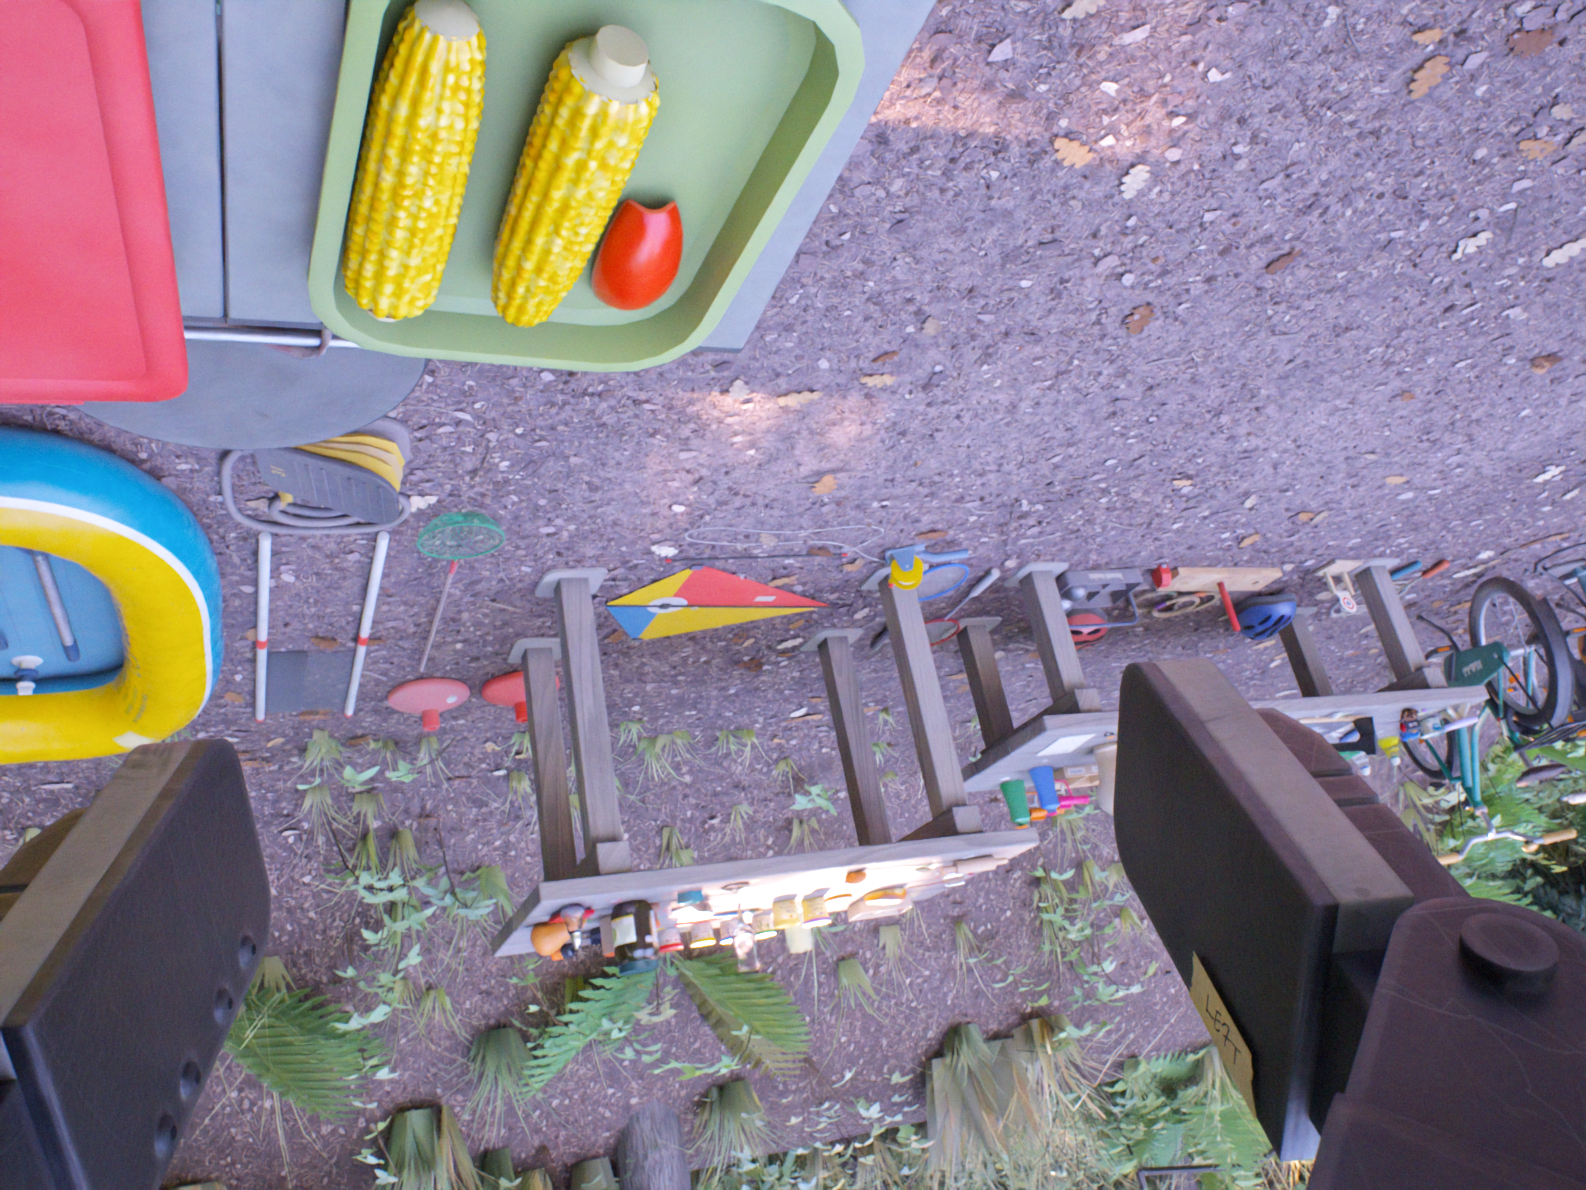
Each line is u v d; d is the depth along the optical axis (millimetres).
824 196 647
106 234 492
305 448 2150
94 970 85
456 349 659
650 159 594
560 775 3129
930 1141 5025
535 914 2608
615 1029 4122
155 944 94
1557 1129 62
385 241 551
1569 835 4493
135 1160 89
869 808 3390
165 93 515
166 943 96
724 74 555
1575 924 9705
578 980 4415
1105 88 1772
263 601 2693
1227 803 93
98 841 94
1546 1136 62
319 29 501
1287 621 3964
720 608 3255
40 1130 80
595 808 2688
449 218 554
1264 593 3978
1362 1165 55
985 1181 7958
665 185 612
